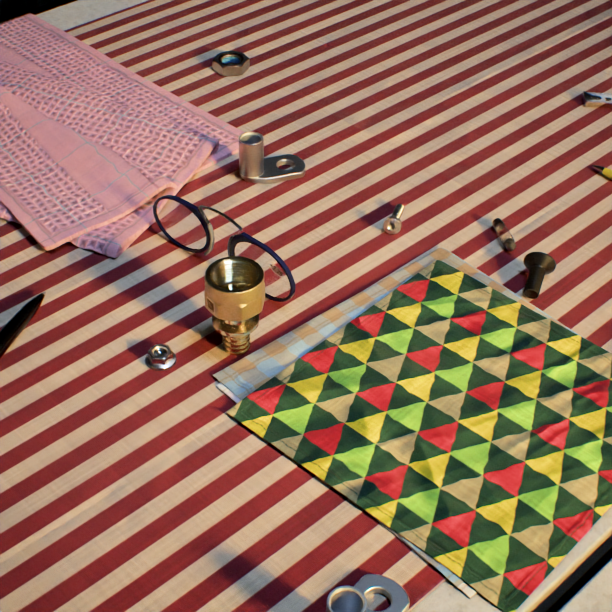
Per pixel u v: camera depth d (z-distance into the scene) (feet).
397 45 3.070
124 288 2.220
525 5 3.301
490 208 2.468
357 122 2.741
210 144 2.559
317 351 2.074
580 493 1.824
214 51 3.017
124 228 2.340
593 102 2.854
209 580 1.682
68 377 2.019
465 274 2.264
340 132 2.702
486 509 1.789
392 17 3.209
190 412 1.958
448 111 2.795
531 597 1.675
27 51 2.977
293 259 2.307
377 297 2.206
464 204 2.477
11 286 2.217
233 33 3.104
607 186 2.550
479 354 2.078
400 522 1.765
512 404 1.977
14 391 1.987
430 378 2.024
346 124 2.732
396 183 2.535
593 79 2.951
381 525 1.773
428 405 1.971
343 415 1.947
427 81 2.914
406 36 3.115
